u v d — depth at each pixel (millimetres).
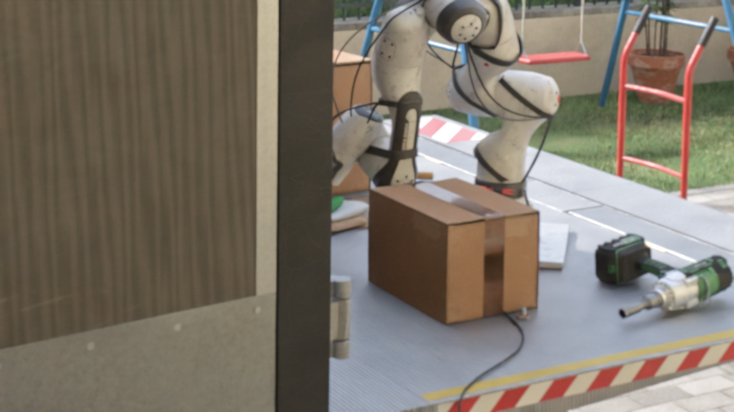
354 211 3364
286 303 2000
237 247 1945
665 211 3566
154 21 1834
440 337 2663
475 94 3050
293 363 2019
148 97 1841
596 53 9774
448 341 2643
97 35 1790
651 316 2797
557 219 3477
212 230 1919
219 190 1918
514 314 2795
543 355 2581
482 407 2409
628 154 7984
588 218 3494
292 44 1959
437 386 2431
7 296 1759
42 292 1785
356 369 2502
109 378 1851
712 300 2899
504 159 3175
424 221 2774
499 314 2784
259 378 1987
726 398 4585
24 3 1730
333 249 3205
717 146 8209
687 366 2629
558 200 3654
